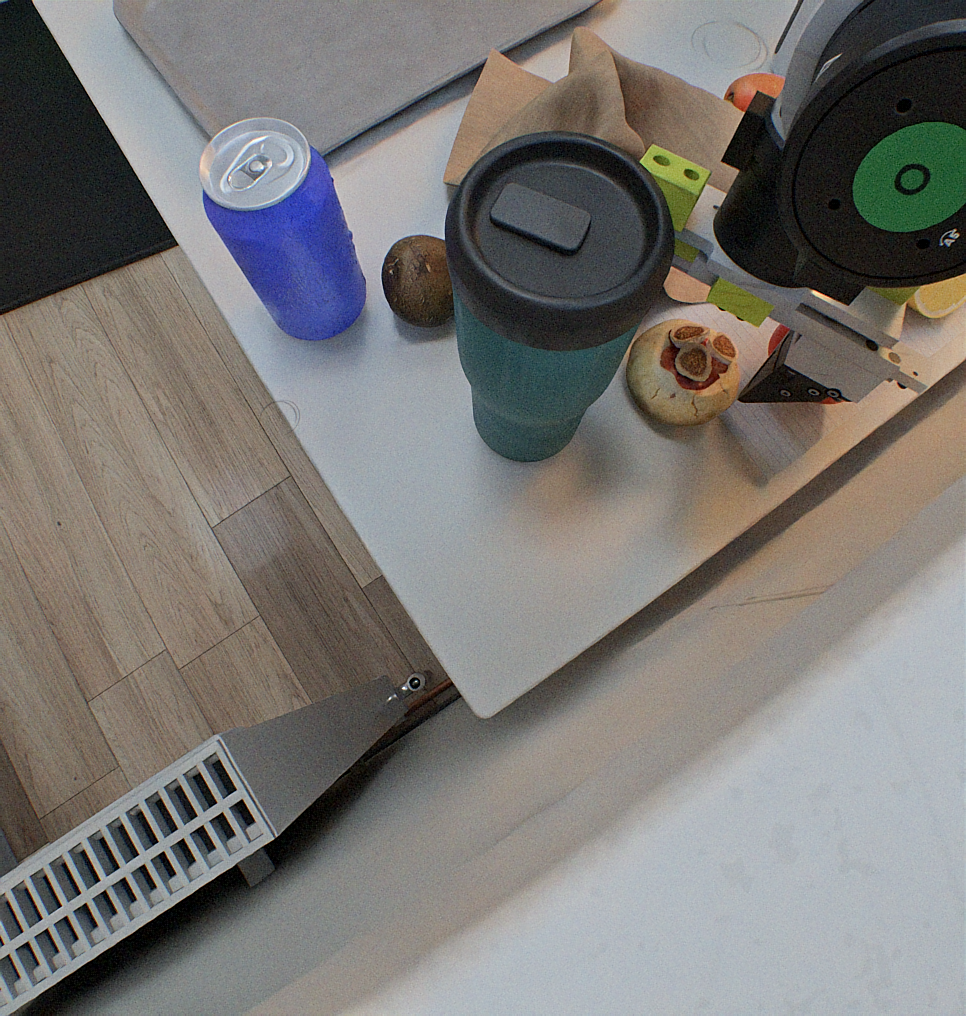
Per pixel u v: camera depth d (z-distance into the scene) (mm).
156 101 407
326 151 376
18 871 301
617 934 56
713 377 322
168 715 1009
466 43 415
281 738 392
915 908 56
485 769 302
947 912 56
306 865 359
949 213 122
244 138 257
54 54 1308
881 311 238
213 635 1040
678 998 54
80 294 1186
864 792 58
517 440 310
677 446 351
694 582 437
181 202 388
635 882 57
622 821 60
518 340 194
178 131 401
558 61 416
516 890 60
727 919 56
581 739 238
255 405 1133
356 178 391
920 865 57
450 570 335
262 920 284
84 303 1182
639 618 456
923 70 103
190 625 1043
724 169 343
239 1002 185
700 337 314
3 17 1338
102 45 420
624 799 65
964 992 54
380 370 360
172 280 1193
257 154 254
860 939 55
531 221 188
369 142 398
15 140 1252
